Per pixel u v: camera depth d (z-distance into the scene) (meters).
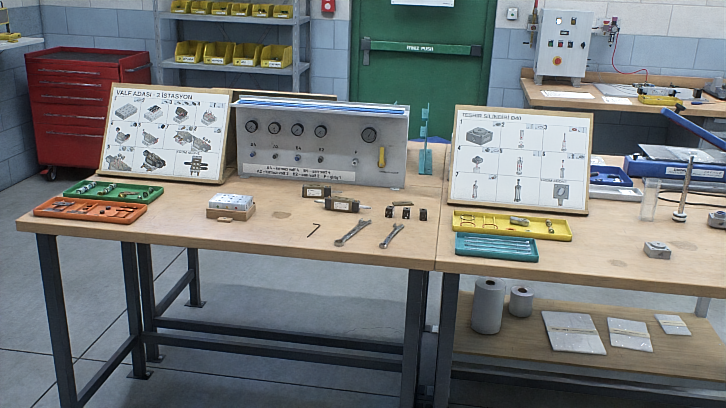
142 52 4.864
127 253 2.507
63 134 4.691
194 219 1.969
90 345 2.905
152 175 2.273
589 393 2.428
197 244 1.854
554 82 4.446
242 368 2.783
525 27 4.471
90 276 3.509
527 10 4.432
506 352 2.578
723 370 2.514
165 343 2.631
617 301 3.453
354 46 4.815
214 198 1.997
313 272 3.645
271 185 2.280
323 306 3.296
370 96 4.941
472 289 3.522
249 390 2.645
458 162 2.175
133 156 2.307
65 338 2.106
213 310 3.222
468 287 3.542
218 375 2.739
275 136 2.300
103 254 3.765
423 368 2.828
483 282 2.681
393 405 2.588
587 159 2.130
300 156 2.307
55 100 4.612
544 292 3.518
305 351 2.558
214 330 2.720
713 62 4.372
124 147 2.316
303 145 2.296
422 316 2.413
